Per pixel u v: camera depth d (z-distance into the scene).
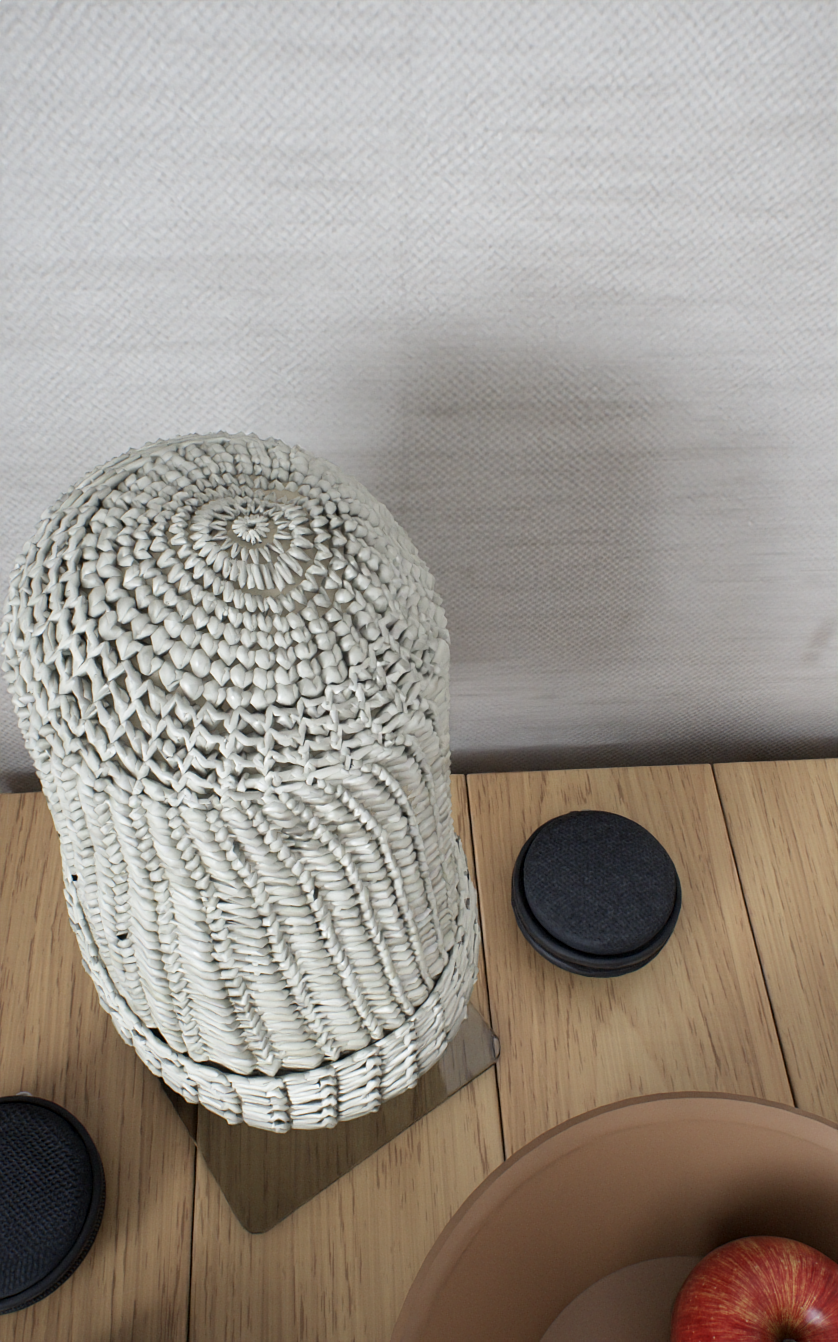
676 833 0.604
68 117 0.343
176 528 0.298
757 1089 0.528
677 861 0.594
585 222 0.383
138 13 0.321
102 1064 0.523
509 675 0.587
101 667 0.290
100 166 0.356
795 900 0.584
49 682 0.293
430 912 0.366
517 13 0.328
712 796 0.617
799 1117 0.459
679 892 0.550
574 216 0.381
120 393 0.426
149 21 0.323
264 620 0.289
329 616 0.294
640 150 0.364
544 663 0.580
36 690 0.295
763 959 0.565
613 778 0.621
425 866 0.344
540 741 0.639
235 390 0.429
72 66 0.331
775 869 0.594
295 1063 0.375
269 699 0.284
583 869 0.538
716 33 0.337
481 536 0.502
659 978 0.557
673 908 0.546
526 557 0.515
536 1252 0.454
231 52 0.331
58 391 0.423
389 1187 0.498
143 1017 0.377
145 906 0.314
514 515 0.493
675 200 0.379
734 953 0.566
